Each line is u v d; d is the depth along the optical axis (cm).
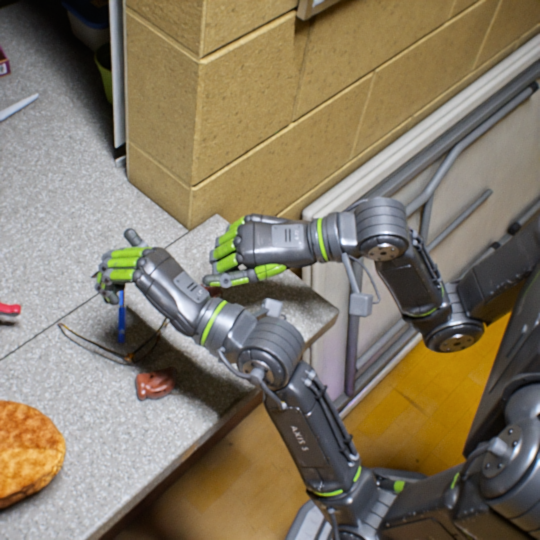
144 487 93.6
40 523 89.2
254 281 98.7
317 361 175.3
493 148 203.1
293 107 122.6
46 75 139.0
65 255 113.8
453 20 150.6
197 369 104.2
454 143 177.4
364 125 148.3
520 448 69.5
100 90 138.2
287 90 116.7
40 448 86.6
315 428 88.5
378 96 144.9
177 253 116.6
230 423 194.1
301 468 93.6
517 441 70.3
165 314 86.2
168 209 120.9
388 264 99.7
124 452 95.6
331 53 120.3
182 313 86.2
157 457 95.7
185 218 118.7
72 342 104.6
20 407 89.4
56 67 140.7
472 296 112.5
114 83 113.3
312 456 91.3
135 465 94.7
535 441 68.9
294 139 128.7
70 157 126.7
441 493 81.1
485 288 110.3
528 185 238.8
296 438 90.6
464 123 180.0
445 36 152.1
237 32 97.9
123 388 101.1
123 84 115.0
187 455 98.7
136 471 94.2
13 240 114.5
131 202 122.1
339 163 150.2
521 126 211.3
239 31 98.1
